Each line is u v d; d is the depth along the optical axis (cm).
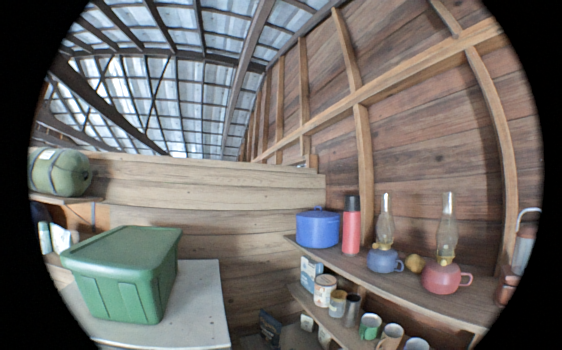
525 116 14.7
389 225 64.4
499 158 24.4
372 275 40.2
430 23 38.5
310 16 123.3
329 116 98.9
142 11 91.0
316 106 129.0
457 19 26.7
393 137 66.1
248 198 88.2
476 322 9.4
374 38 70.4
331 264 51.8
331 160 108.9
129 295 20.6
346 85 95.9
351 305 49.0
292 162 144.5
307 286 82.3
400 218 59.8
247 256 83.4
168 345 18.0
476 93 29.8
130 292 20.9
